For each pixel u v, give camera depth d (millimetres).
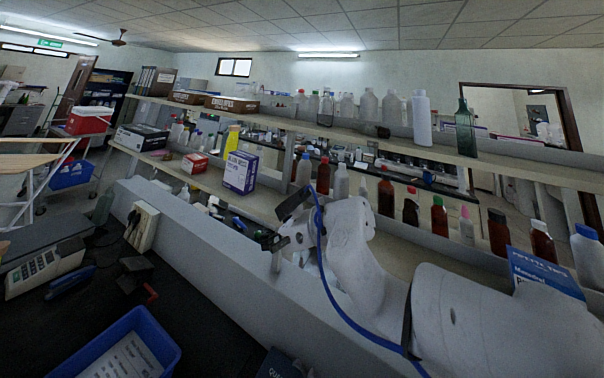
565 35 1878
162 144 1135
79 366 521
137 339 594
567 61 2172
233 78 4375
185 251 834
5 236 851
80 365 523
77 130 2433
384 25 2086
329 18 2049
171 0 2001
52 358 541
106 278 767
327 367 532
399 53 2977
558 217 2692
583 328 185
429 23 1921
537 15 1563
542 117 3584
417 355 247
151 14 2505
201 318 669
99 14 2732
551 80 2184
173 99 1041
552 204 2747
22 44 3433
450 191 1809
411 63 2863
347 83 3197
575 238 497
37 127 4747
